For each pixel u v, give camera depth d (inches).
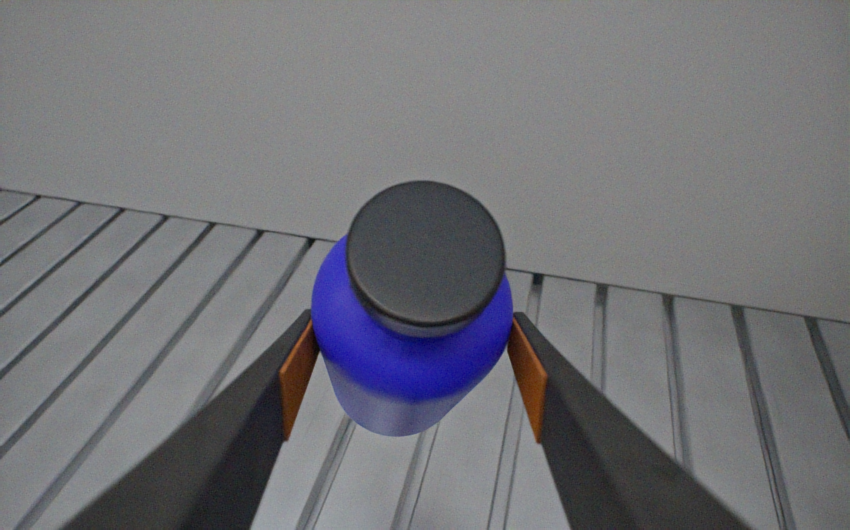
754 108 13.03
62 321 17.01
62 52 17.39
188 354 15.89
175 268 19.33
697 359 15.36
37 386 15.13
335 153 17.19
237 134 17.71
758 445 13.32
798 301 16.26
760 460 13.02
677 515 3.04
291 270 19.12
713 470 12.85
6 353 16.07
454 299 4.84
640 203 15.51
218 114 17.38
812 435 13.50
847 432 14.07
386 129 16.13
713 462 13.01
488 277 4.96
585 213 16.22
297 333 5.89
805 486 12.52
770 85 12.61
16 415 14.43
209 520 3.27
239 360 15.69
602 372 15.50
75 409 14.53
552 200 16.23
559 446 4.52
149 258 19.28
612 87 13.59
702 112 13.41
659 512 3.06
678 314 16.69
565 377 4.87
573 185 15.71
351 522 12.12
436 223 5.12
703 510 3.08
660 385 14.72
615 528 3.24
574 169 15.36
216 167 18.92
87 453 13.92
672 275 16.85
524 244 17.59
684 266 16.52
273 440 4.76
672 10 12.13
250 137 17.66
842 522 11.91
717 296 16.92
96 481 12.97
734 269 16.12
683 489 3.27
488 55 13.89
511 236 17.52
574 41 13.11
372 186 17.67
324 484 13.30
